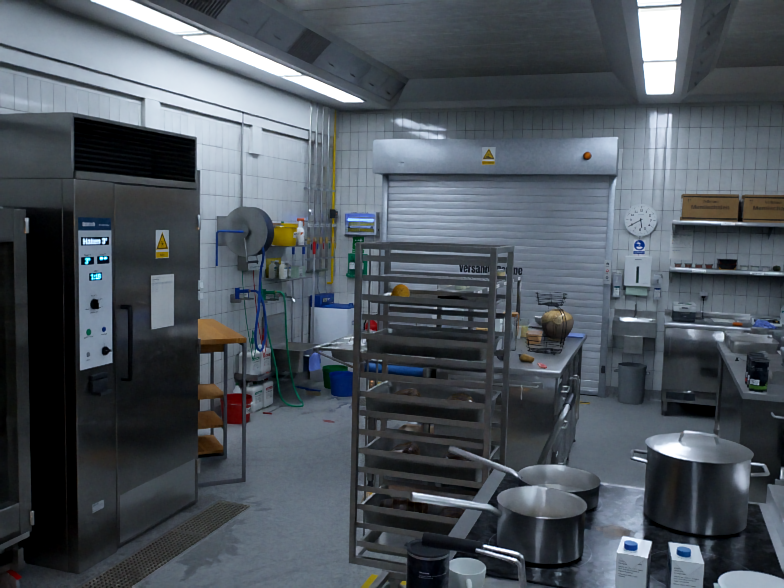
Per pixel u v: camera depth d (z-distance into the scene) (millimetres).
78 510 3800
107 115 5303
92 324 3820
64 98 4916
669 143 7778
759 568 2024
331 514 4697
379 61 7411
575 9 5456
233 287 7006
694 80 7062
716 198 7399
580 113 8033
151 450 4331
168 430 4474
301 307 8372
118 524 4094
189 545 4210
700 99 7598
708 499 2210
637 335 7707
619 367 7890
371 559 3218
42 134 3683
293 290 8027
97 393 3822
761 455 4216
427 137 8583
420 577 1632
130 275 4075
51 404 3797
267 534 4375
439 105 8448
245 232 6595
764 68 7196
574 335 6179
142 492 4272
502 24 5918
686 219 7492
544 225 8202
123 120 5462
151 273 4243
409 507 3328
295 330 8264
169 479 4507
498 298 3305
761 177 7533
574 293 8153
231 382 7064
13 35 4433
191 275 4608
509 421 4824
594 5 5237
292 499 4931
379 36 6405
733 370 4878
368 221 8869
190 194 4553
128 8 4698
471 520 2316
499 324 6013
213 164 6583
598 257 8044
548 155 7821
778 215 7237
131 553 4084
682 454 2252
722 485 2206
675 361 7258
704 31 5274
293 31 5921
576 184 8055
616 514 2378
